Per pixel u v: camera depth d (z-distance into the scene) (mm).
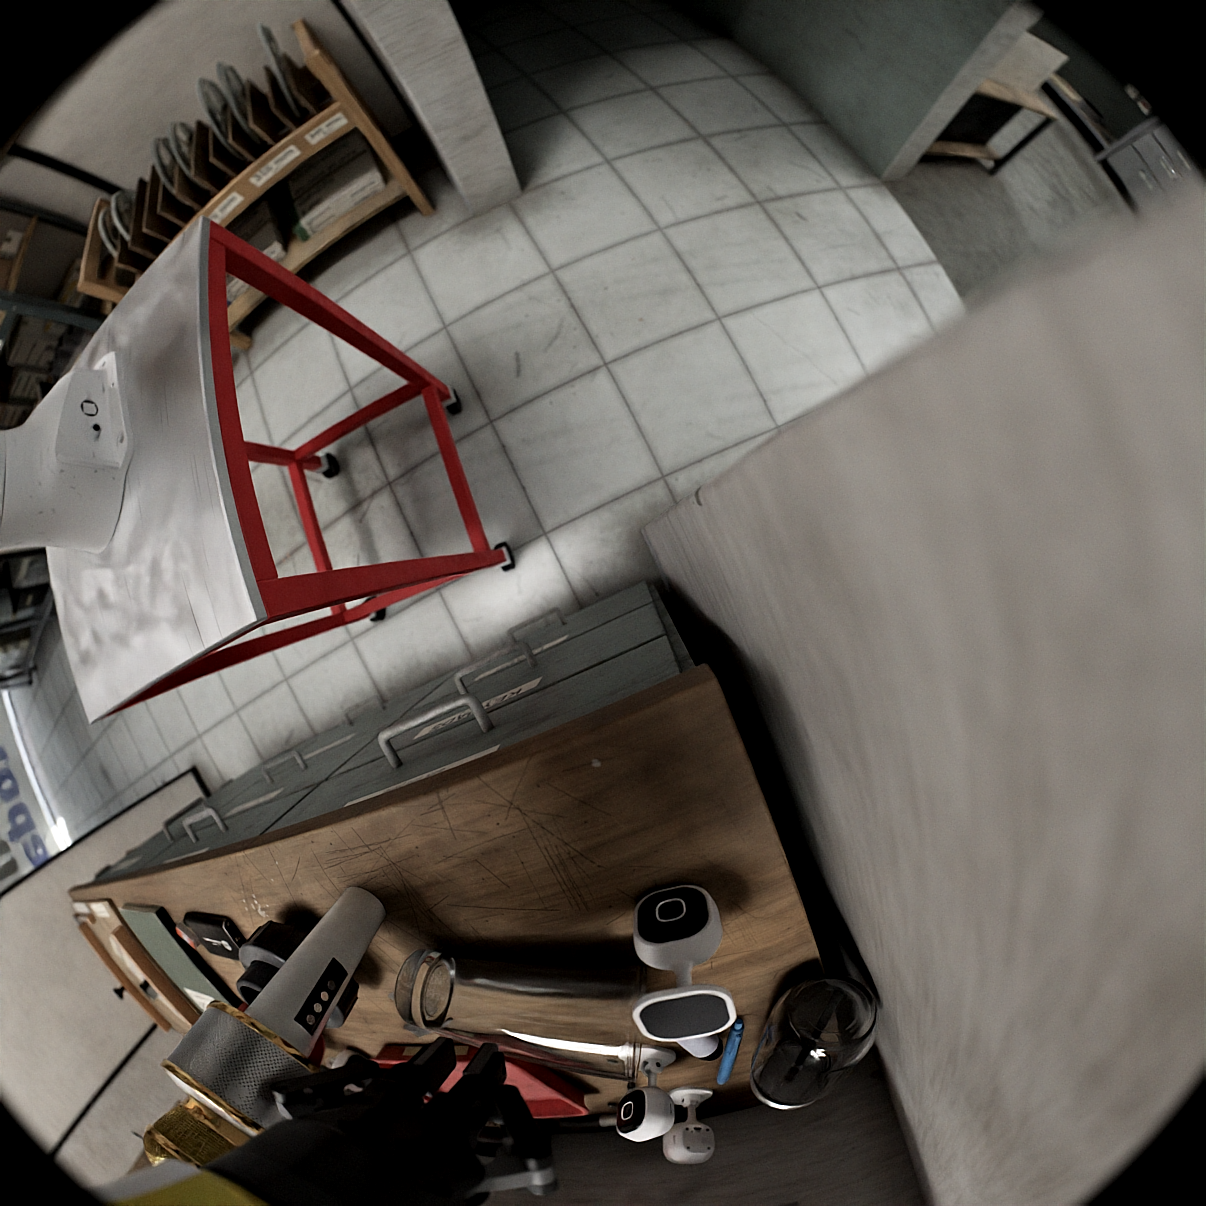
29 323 392
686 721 231
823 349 964
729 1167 248
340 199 774
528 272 981
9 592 1047
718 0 499
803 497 97
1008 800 51
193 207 511
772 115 787
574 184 912
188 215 500
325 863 273
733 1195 207
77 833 1763
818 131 784
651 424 1042
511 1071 312
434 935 277
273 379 1075
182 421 264
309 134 474
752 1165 241
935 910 93
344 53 415
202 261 238
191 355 252
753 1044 286
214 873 297
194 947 326
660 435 1045
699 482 1060
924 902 101
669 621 573
